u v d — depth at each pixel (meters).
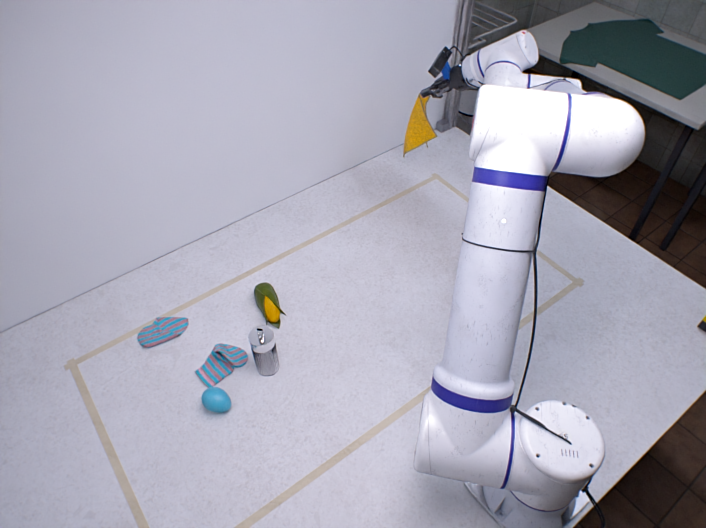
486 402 0.978
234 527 1.158
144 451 1.272
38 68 1.164
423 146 2.095
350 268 1.666
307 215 1.828
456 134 2.151
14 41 1.106
